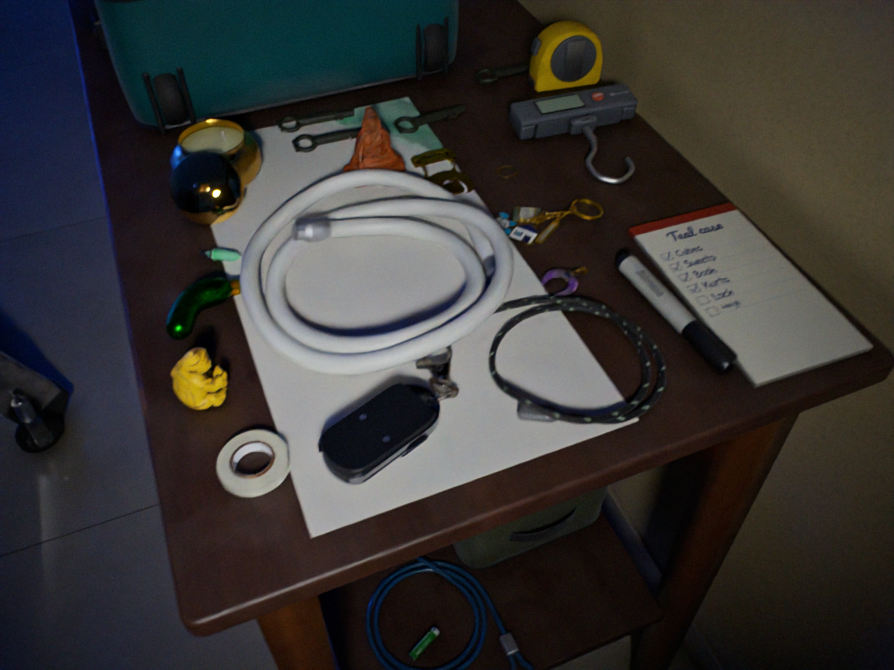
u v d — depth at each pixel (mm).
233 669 1152
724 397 576
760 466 725
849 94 613
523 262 675
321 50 818
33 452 1393
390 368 574
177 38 753
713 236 692
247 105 828
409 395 550
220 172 695
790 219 714
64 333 1611
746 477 730
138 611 1212
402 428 530
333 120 828
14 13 2596
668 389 581
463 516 510
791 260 678
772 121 700
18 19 2567
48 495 1352
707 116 781
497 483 527
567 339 614
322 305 640
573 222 714
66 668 1153
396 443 522
